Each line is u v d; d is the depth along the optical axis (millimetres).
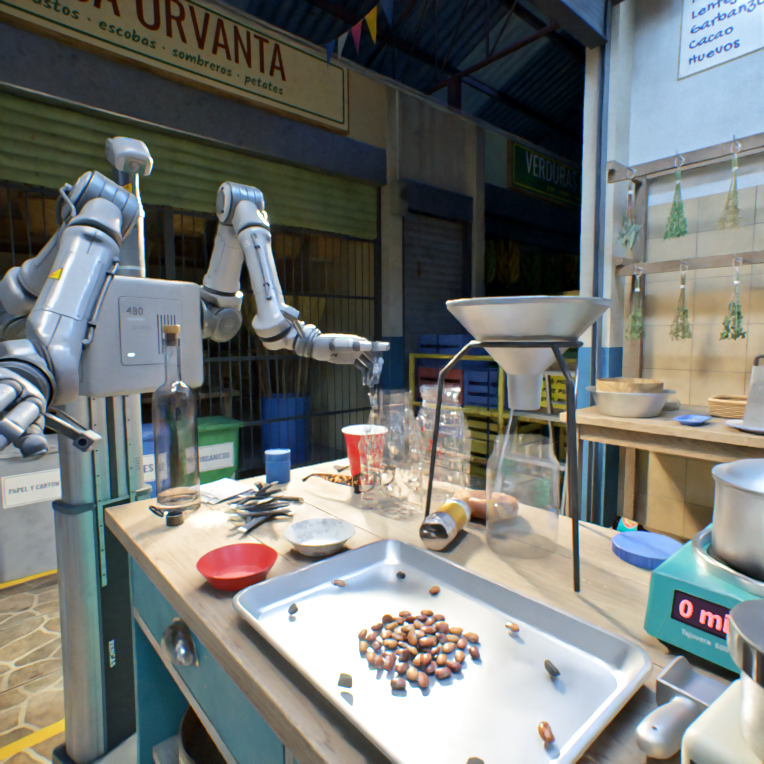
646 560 646
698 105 2082
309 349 966
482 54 6349
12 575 2333
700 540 544
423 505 896
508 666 454
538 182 5656
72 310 591
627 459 2326
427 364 4812
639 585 603
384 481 1045
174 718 953
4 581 2319
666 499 2271
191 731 921
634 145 2281
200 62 3095
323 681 402
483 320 637
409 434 4472
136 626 896
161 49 2942
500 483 2830
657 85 2194
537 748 365
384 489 991
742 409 1747
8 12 2481
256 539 751
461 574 595
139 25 2859
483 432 4326
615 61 2178
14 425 370
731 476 493
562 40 6356
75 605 1125
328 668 453
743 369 2018
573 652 474
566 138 8613
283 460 1027
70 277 613
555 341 636
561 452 3447
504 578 623
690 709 374
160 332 1054
